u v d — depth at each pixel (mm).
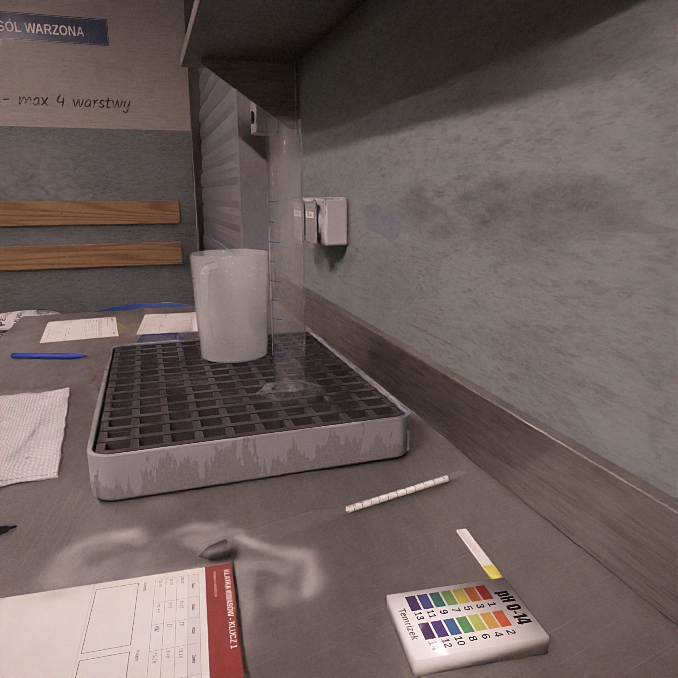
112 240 3061
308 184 1246
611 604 413
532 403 553
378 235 890
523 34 523
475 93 604
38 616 398
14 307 2988
